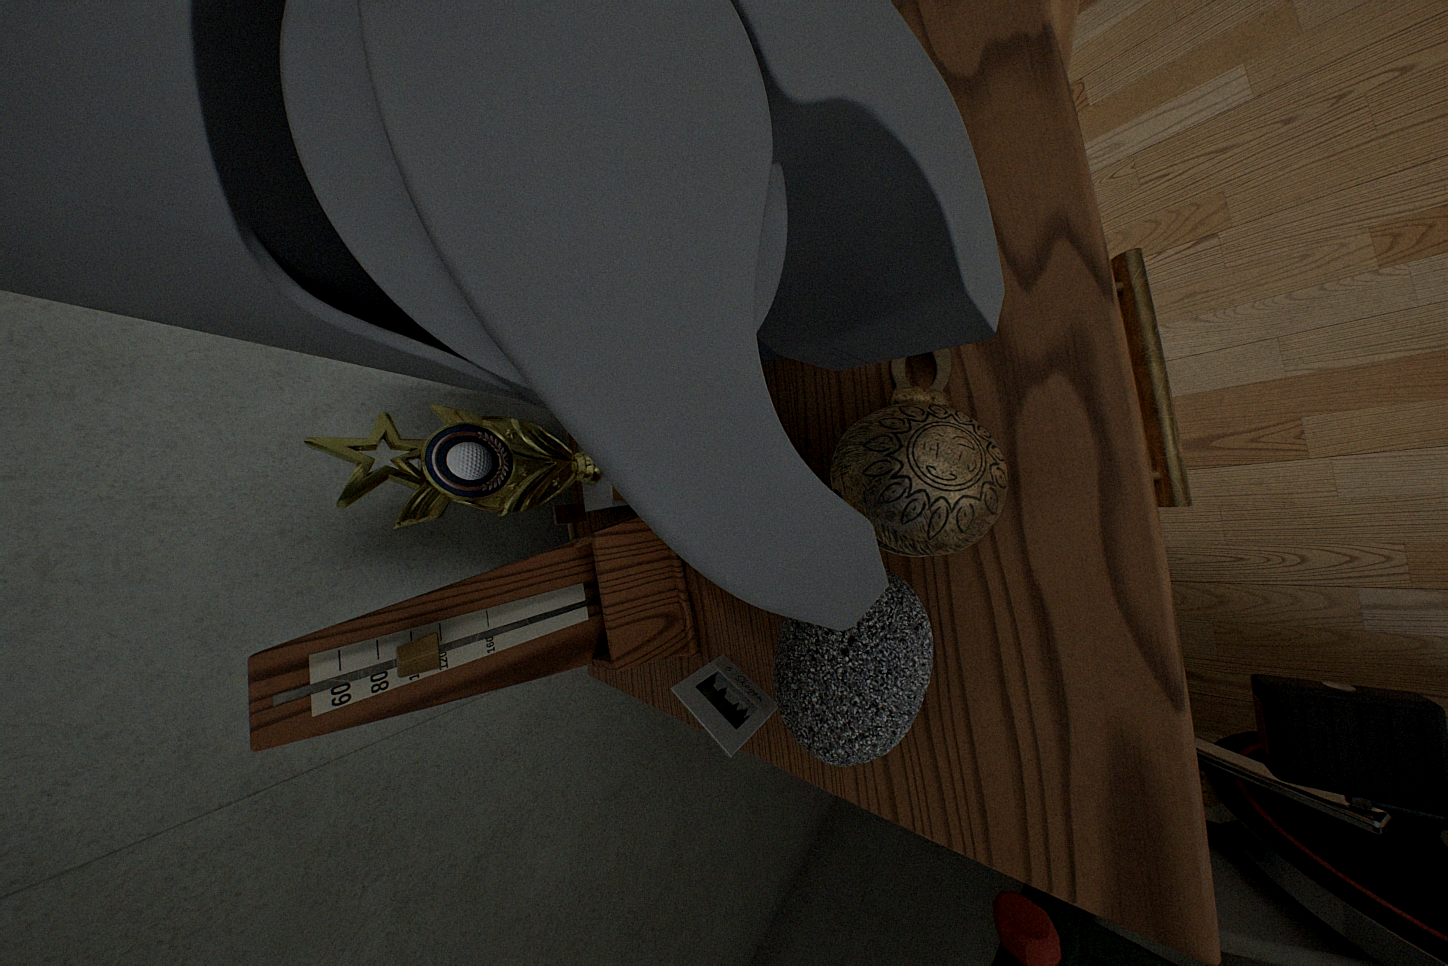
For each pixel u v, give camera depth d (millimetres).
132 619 187
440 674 176
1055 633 129
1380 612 458
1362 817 273
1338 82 461
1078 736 125
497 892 300
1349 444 472
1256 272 521
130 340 197
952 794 153
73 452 179
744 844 549
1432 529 431
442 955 266
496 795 309
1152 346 162
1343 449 476
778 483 52
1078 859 126
